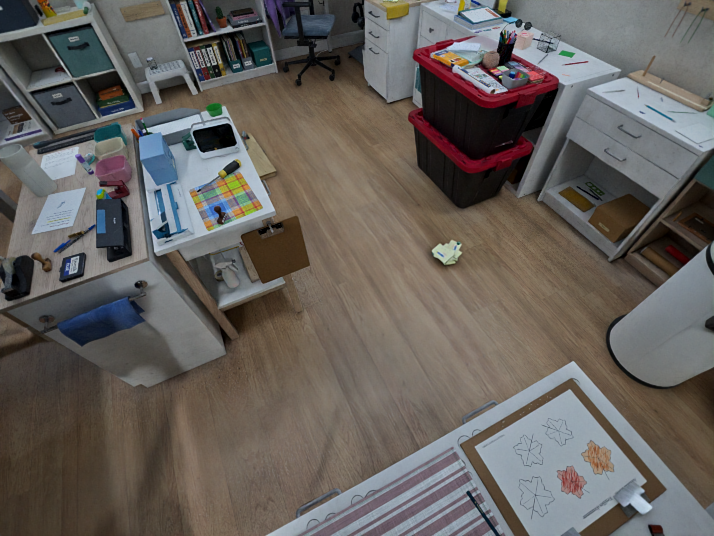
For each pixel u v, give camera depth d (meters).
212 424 1.496
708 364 1.293
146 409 1.542
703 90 1.566
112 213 1.133
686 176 1.478
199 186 1.316
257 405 1.539
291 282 1.611
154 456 1.425
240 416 1.513
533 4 2.159
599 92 1.652
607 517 0.659
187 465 1.401
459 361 1.630
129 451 1.439
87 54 2.707
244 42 3.279
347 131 2.839
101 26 2.731
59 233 1.164
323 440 1.444
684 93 1.590
